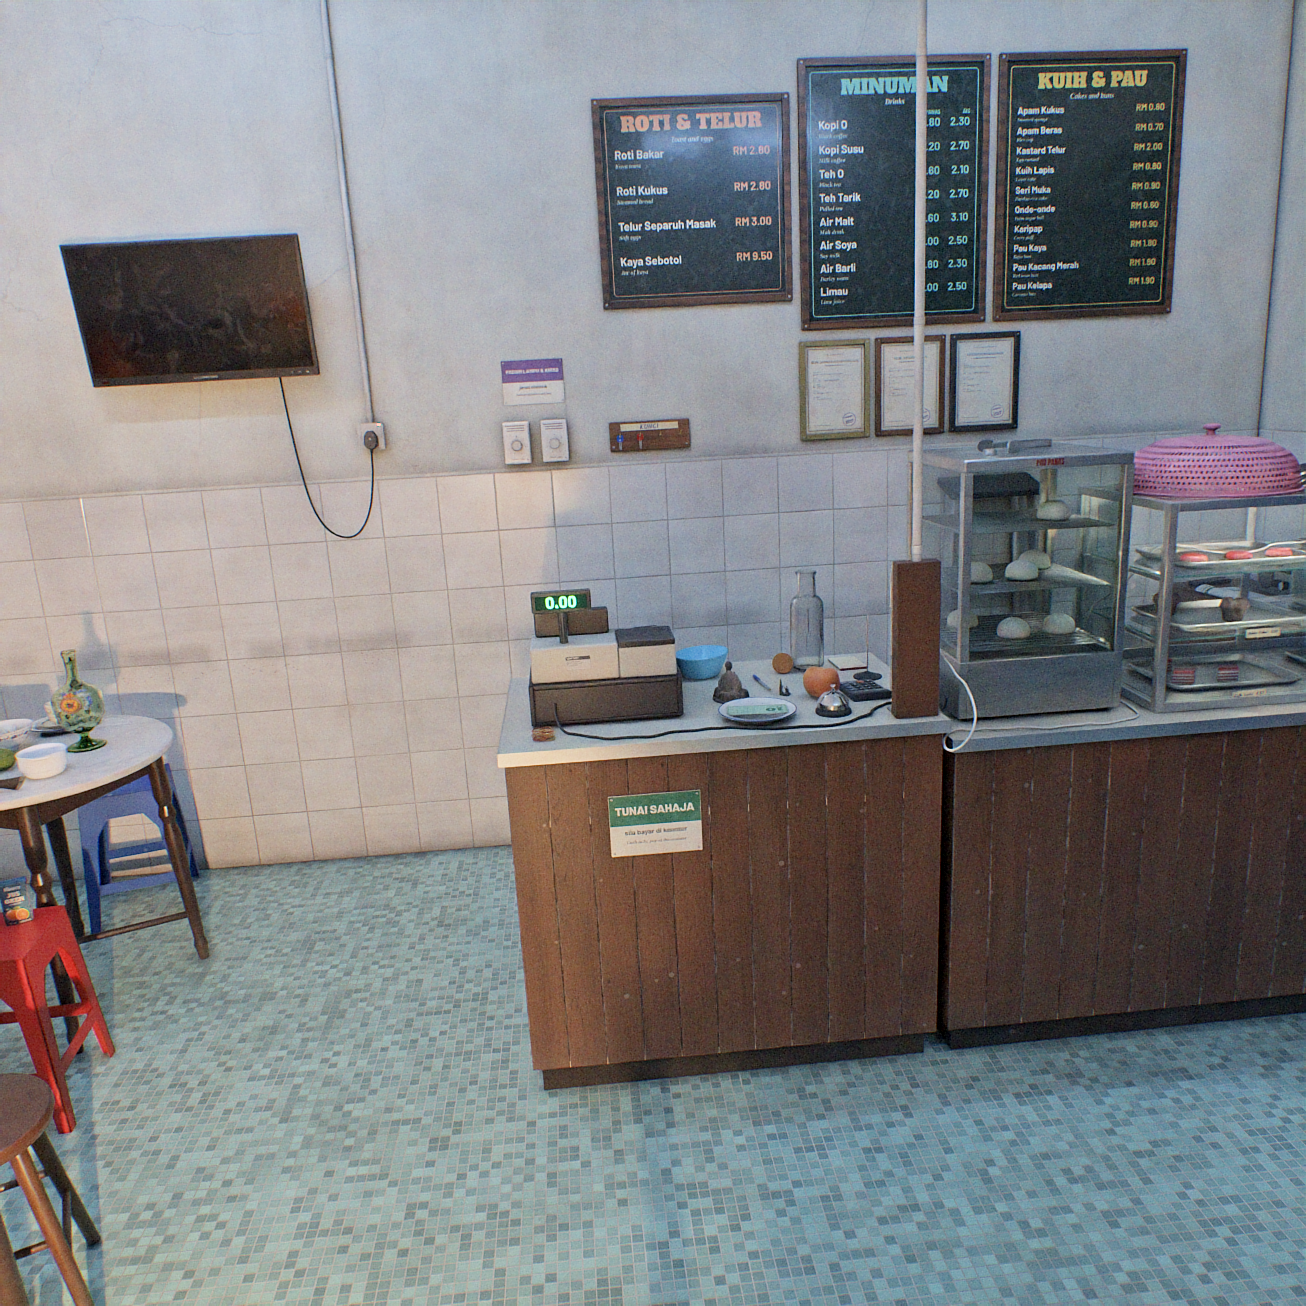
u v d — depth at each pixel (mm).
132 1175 2342
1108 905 2530
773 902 2452
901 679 2356
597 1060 2519
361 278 3434
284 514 3596
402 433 3568
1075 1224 2072
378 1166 2334
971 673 2446
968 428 3711
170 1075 2692
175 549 3595
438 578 3696
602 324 3533
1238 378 3761
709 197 3453
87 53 3204
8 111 3225
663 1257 2049
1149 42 3452
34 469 3496
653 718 2478
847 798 2401
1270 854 2533
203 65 3240
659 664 2445
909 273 3567
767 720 2352
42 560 3568
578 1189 2237
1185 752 2445
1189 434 3791
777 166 3446
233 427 3517
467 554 3683
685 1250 2063
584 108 3362
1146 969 2585
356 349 3488
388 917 3462
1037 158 3507
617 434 3615
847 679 2711
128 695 3708
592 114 3354
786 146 3426
